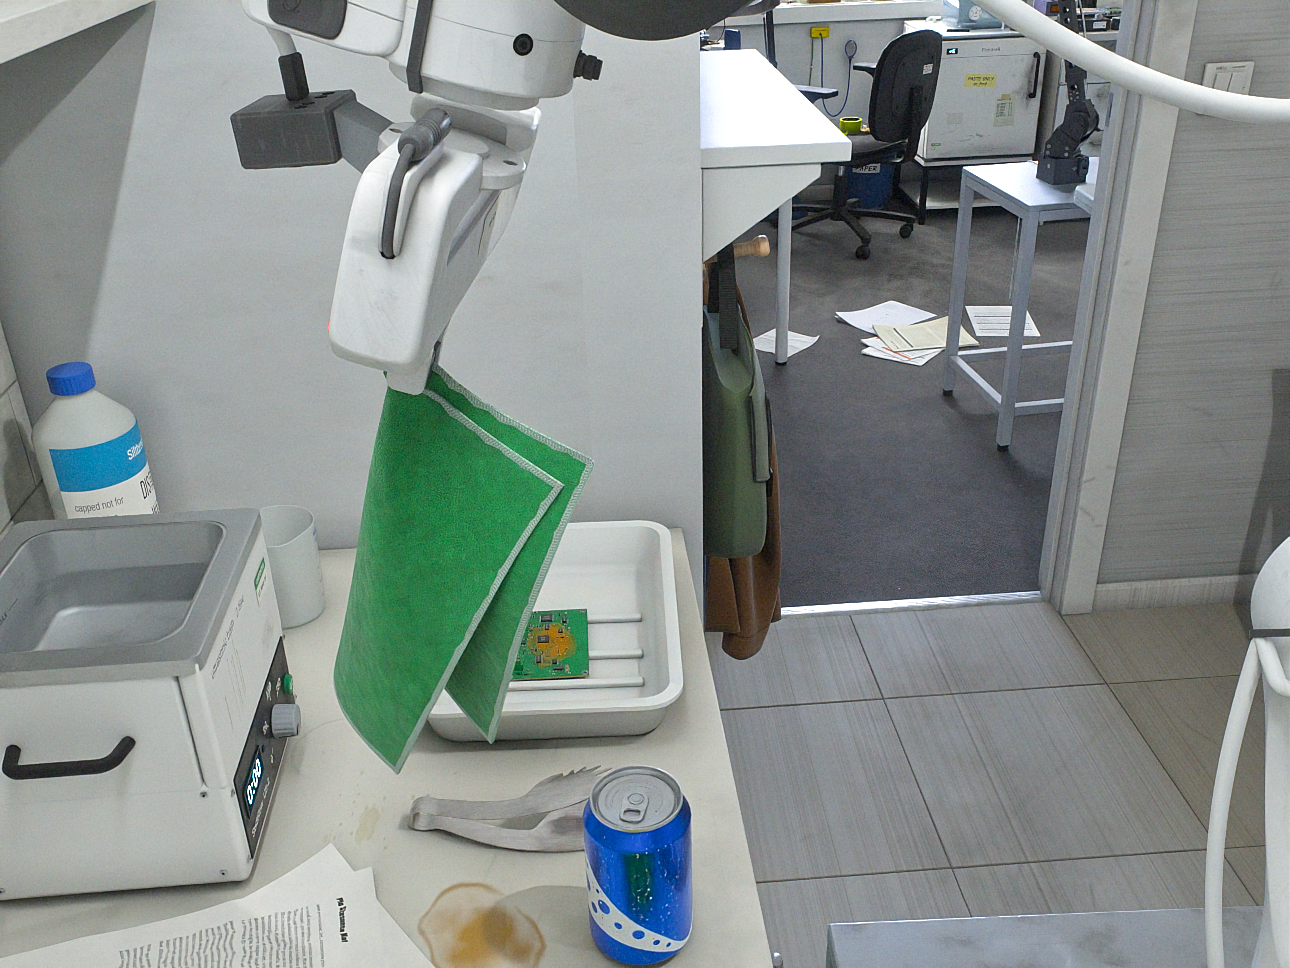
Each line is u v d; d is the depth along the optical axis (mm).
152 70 1017
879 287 4626
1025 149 5197
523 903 817
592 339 1155
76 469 1050
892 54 4547
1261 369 2448
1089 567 2618
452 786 920
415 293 452
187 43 1009
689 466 1225
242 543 862
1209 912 546
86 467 1051
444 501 591
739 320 1402
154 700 754
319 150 508
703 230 1266
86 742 765
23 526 893
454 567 600
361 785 924
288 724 901
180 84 1023
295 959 780
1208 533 2622
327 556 1224
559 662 1038
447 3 455
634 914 738
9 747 760
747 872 835
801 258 4970
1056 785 2200
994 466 3303
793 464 3348
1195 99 341
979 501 3134
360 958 779
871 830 2114
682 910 755
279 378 1150
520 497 587
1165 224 2292
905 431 3511
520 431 578
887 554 2917
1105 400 2434
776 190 1252
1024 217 3086
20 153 1040
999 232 5204
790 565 2886
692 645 1071
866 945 800
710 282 1419
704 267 1647
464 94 483
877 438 3476
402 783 925
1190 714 2366
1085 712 2379
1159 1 2091
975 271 4758
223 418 1164
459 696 690
